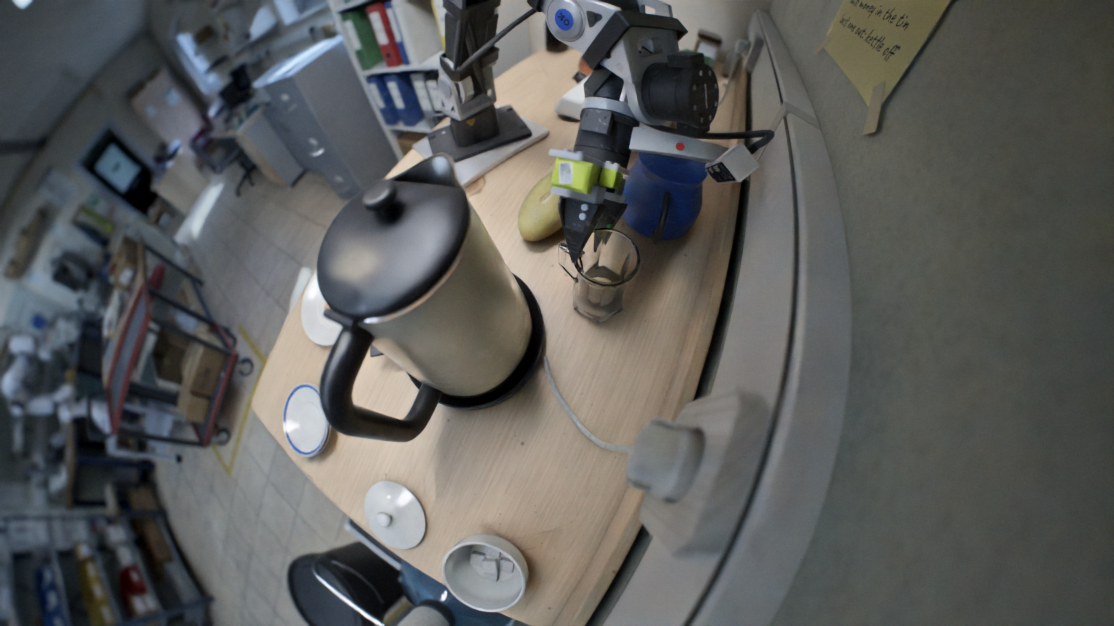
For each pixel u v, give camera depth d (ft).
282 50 3.313
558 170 0.689
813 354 0.359
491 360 0.874
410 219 0.534
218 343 3.278
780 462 0.307
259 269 4.731
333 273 0.499
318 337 1.148
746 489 0.326
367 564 2.304
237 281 4.625
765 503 0.290
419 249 0.515
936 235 0.204
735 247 1.283
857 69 0.374
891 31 0.210
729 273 1.252
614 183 0.815
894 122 0.281
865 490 0.222
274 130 4.170
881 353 0.289
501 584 0.834
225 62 3.381
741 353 0.554
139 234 2.656
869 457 0.242
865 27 0.296
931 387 0.180
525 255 1.352
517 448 1.067
